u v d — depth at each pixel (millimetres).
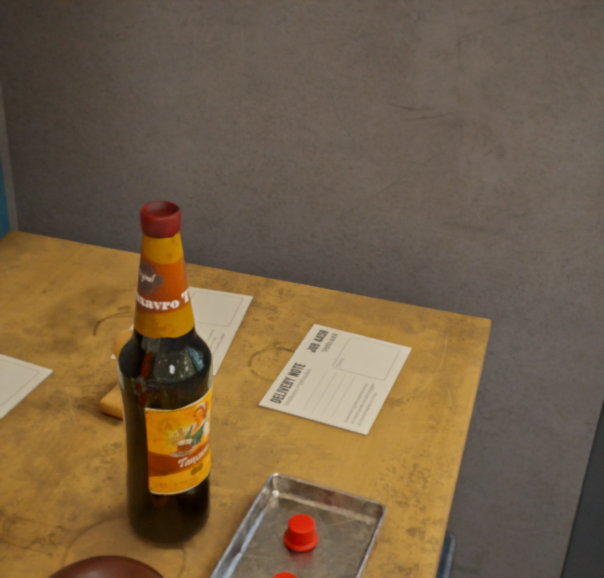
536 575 1353
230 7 1079
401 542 797
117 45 1138
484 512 1325
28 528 793
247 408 931
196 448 740
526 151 1066
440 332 1053
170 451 729
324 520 809
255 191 1181
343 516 814
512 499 1301
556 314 1152
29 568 759
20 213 1293
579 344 1163
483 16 1010
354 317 1070
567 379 1190
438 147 1091
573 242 1103
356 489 845
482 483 1302
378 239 1167
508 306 1164
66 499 821
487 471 1290
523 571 1356
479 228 1125
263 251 1220
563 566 1336
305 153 1139
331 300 1097
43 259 1143
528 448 1255
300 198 1169
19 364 970
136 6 1109
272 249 1215
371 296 1209
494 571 1370
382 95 1080
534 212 1098
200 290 1098
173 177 1203
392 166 1117
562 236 1103
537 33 1004
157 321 684
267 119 1131
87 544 781
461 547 1366
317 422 918
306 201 1169
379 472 865
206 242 1236
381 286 1198
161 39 1120
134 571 710
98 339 1014
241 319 1053
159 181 1212
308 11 1057
